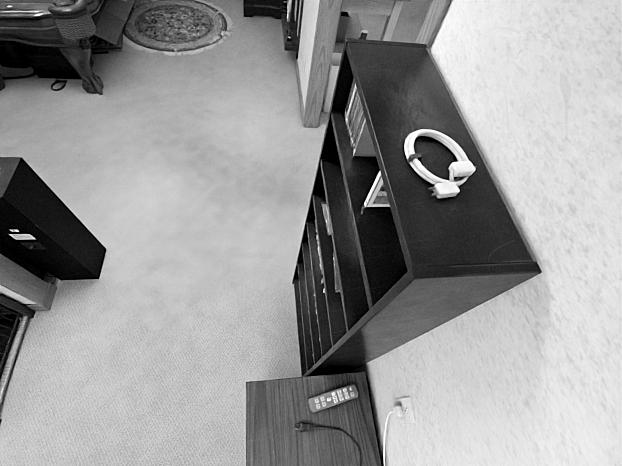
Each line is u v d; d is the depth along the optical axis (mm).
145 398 1604
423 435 839
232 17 3565
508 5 526
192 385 1659
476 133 612
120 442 1500
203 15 3506
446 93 654
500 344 562
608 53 376
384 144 552
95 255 1844
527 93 494
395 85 646
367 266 640
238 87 2945
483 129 592
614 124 373
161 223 2126
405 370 937
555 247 453
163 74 2918
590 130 401
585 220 410
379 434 1157
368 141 829
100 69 2853
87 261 1755
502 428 560
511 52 523
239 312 1885
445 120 607
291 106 2893
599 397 396
